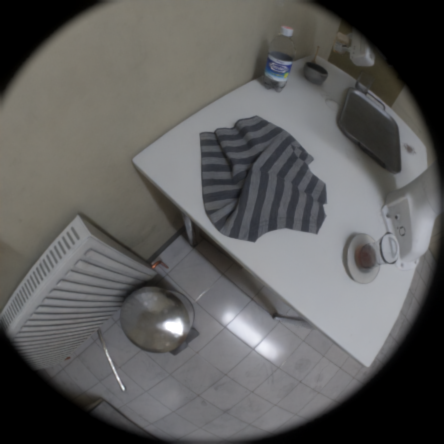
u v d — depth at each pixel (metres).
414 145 0.512
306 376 0.812
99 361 0.844
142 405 0.743
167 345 0.603
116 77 0.273
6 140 0.180
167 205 0.773
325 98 0.547
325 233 0.376
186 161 0.434
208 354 0.898
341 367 0.805
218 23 0.309
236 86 0.549
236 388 0.811
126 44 0.233
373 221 0.385
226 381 0.831
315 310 0.320
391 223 0.372
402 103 0.714
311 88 0.563
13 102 0.154
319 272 0.348
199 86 0.443
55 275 0.323
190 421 0.708
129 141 0.412
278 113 0.499
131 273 0.633
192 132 0.465
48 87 0.189
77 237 0.344
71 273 0.357
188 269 1.071
